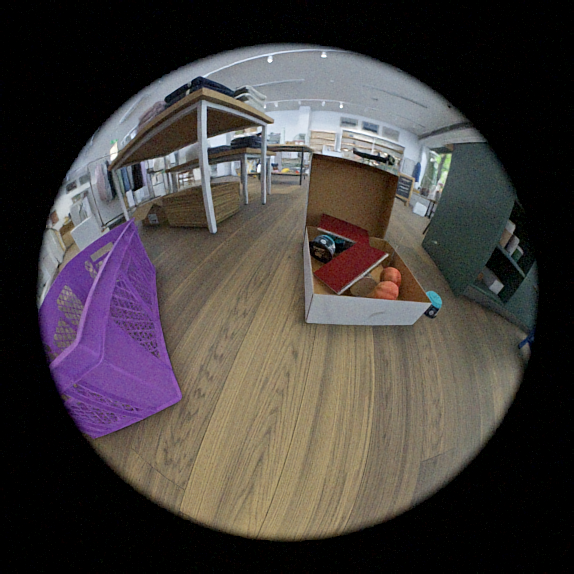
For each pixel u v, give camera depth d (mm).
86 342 63
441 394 218
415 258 713
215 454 158
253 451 176
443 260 628
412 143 2769
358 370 301
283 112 3450
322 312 353
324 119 3381
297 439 199
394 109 1557
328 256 517
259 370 299
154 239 748
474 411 132
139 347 179
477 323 373
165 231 828
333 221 592
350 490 105
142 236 817
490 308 436
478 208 287
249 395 258
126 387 117
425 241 844
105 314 113
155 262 560
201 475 115
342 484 119
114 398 96
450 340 333
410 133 2490
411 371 283
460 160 288
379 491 86
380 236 609
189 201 691
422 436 156
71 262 183
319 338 360
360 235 568
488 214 230
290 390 272
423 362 296
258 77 1134
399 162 3626
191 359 295
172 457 125
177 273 505
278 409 242
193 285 464
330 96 1948
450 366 268
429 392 232
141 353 181
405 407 221
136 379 130
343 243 614
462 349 299
